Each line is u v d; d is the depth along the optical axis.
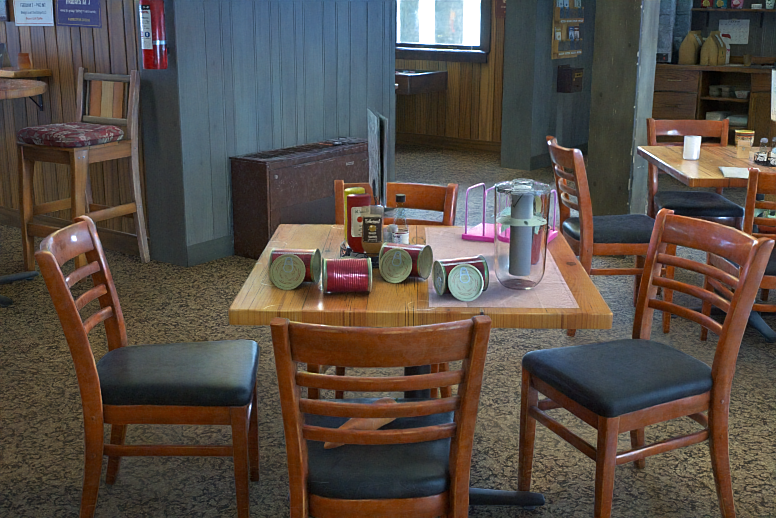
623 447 3.255
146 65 5.075
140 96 5.368
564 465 3.126
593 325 2.245
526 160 8.574
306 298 2.341
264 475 3.051
